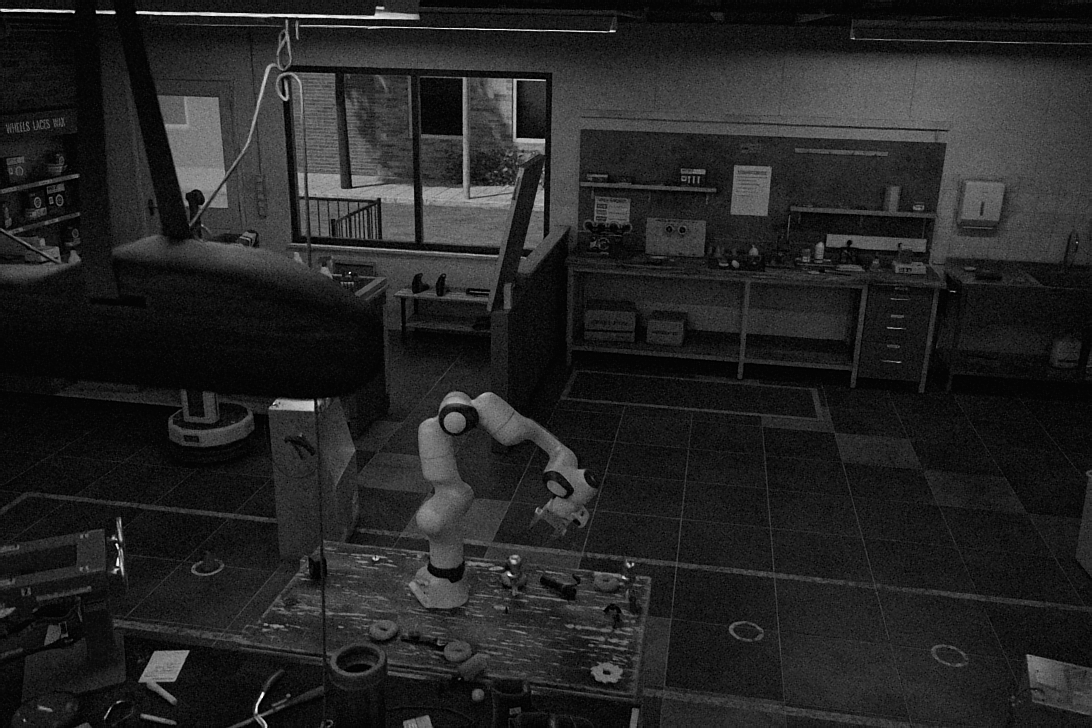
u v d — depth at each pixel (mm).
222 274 1000
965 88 7294
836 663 4189
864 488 5840
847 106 7481
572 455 3122
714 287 8113
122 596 4564
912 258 7369
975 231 7595
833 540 5222
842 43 7346
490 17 4117
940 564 5005
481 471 5952
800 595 4697
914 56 7286
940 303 7453
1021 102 7256
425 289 8333
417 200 8374
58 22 8179
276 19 4265
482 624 3061
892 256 7754
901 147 7483
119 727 2591
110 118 8594
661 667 4137
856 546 5165
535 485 5783
